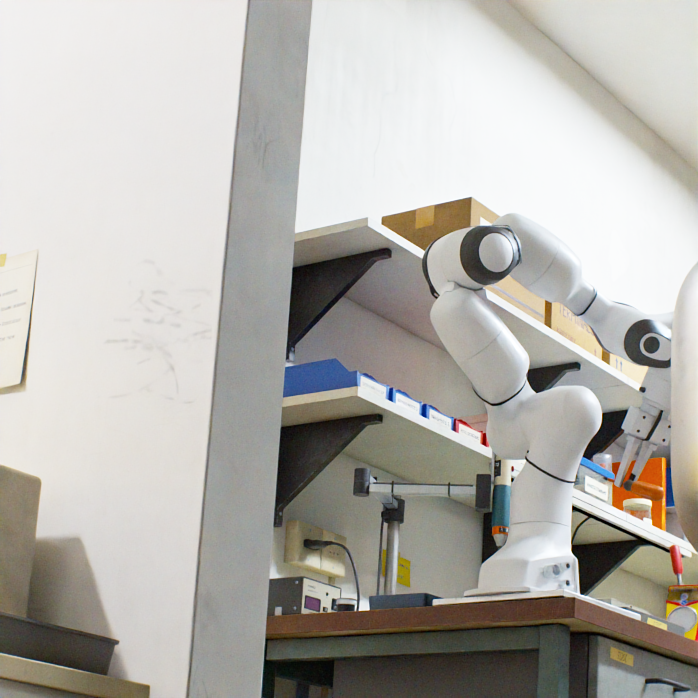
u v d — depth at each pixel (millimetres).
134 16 2013
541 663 2767
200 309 1799
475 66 4240
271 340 1848
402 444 3423
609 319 3166
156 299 1844
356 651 3002
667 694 3024
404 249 3326
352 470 3554
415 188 3918
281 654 3101
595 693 2803
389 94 3882
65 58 2070
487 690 2928
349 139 3717
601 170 4767
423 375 3835
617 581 4500
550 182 4492
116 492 1795
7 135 2094
